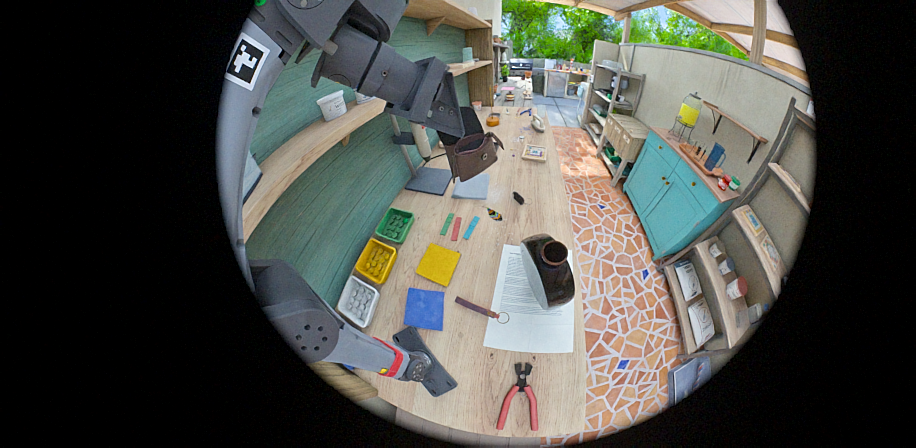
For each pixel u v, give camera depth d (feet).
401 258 1.188
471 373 0.446
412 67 0.477
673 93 4.051
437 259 1.243
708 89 2.517
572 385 0.341
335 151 0.942
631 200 4.952
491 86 4.437
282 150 0.354
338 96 0.678
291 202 0.452
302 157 0.340
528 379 0.427
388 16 0.332
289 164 0.280
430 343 0.599
